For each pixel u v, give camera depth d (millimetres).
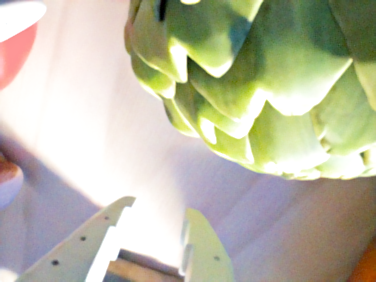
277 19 66
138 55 91
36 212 254
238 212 227
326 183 205
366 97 69
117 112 199
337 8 66
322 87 69
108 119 202
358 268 220
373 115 70
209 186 218
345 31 66
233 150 91
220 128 84
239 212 227
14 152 226
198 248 92
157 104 192
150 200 232
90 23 173
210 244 94
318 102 72
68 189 237
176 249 254
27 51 155
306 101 72
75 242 87
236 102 77
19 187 215
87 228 92
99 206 241
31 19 133
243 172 209
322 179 204
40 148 221
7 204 220
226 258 91
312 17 66
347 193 207
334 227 223
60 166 227
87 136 211
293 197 214
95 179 228
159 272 268
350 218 217
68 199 242
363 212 213
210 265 87
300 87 70
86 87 193
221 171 211
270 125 80
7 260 294
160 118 197
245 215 227
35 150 222
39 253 281
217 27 70
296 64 67
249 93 73
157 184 223
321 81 68
